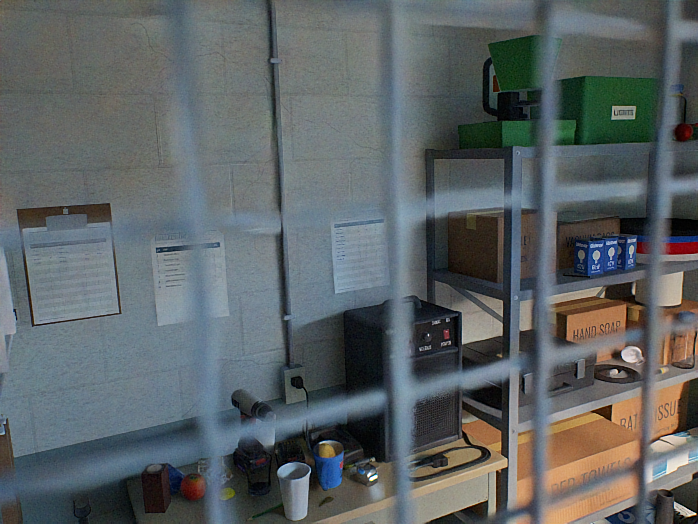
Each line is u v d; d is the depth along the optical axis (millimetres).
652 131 2152
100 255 1688
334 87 1945
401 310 154
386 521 1722
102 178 1668
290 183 1922
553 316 2384
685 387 2595
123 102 1665
